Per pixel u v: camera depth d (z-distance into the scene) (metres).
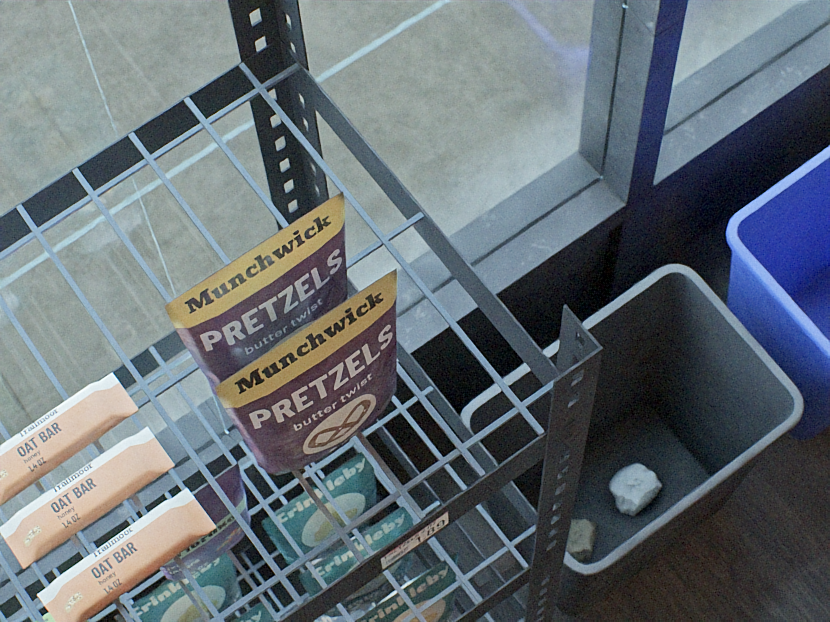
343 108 2.668
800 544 2.357
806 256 2.424
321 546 1.142
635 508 2.352
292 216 1.557
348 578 1.137
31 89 2.701
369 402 1.121
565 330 1.123
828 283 2.518
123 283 2.553
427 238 1.273
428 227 1.253
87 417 1.161
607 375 2.258
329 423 1.099
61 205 1.290
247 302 1.065
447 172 2.616
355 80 2.689
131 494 1.150
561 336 1.138
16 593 1.825
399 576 1.769
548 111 2.657
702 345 2.190
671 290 2.157
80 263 2.569
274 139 1.427
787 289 2.481
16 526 1.136
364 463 1.708
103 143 2.655
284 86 1.370
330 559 1.656
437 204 2.594
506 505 2.143
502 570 2.355
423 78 2.687
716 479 2.005
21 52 2.732
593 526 2.326
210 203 2.605
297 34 1.262
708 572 2.345
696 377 2.260
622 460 2.413
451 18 2.733
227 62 2.710
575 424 1.185
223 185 2.617
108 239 2.584
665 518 1.987
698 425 2.341
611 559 1.968
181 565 1.134
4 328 2.527
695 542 2.364
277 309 1.085
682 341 2.236
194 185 2.619
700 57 2.692
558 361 1.177
